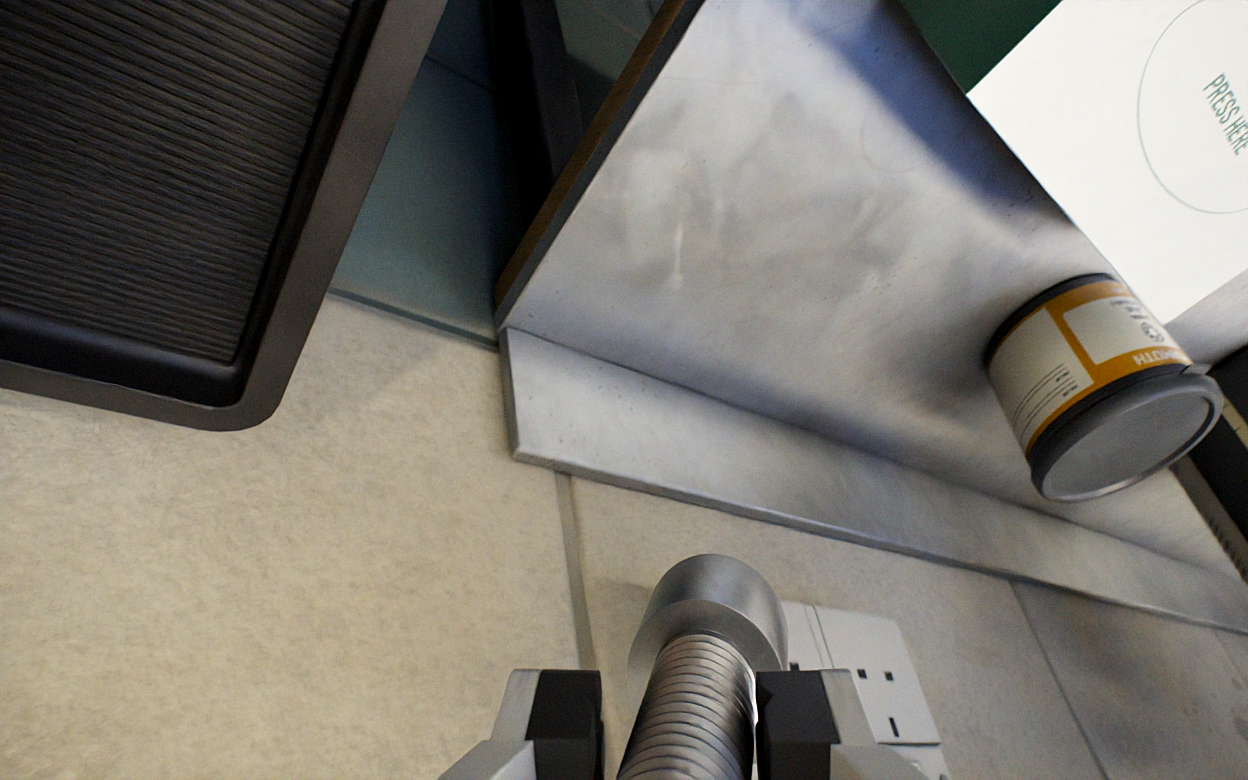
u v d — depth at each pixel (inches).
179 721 8.88
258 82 7.21
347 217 7.86
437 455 13.23
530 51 18.79
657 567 15.00
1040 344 17.56
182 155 7.60
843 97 13.00
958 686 19.02
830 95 12.93
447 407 13.96
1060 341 17.22
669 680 4.75
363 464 12.25
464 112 19.89
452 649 11.41
